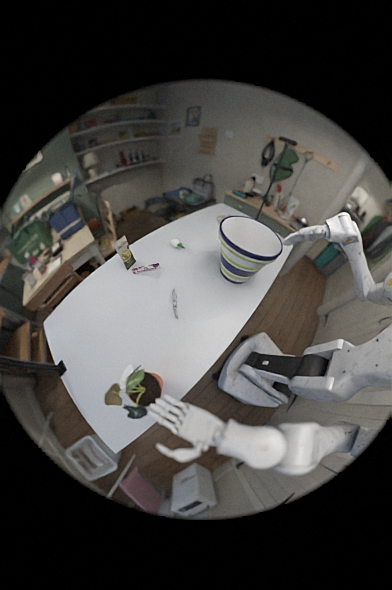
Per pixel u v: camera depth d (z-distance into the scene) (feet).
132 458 1.787
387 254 1.691
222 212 3.267
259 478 1.100
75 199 3.199
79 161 2.313
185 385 1.406
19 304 2.770
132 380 0.853
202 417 0.670
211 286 2.075
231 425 0.562
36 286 1.659
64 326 1.459
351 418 0.880
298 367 1.368
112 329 1.596
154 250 2.321
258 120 1.491
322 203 2.404
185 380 1.435
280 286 5.414
